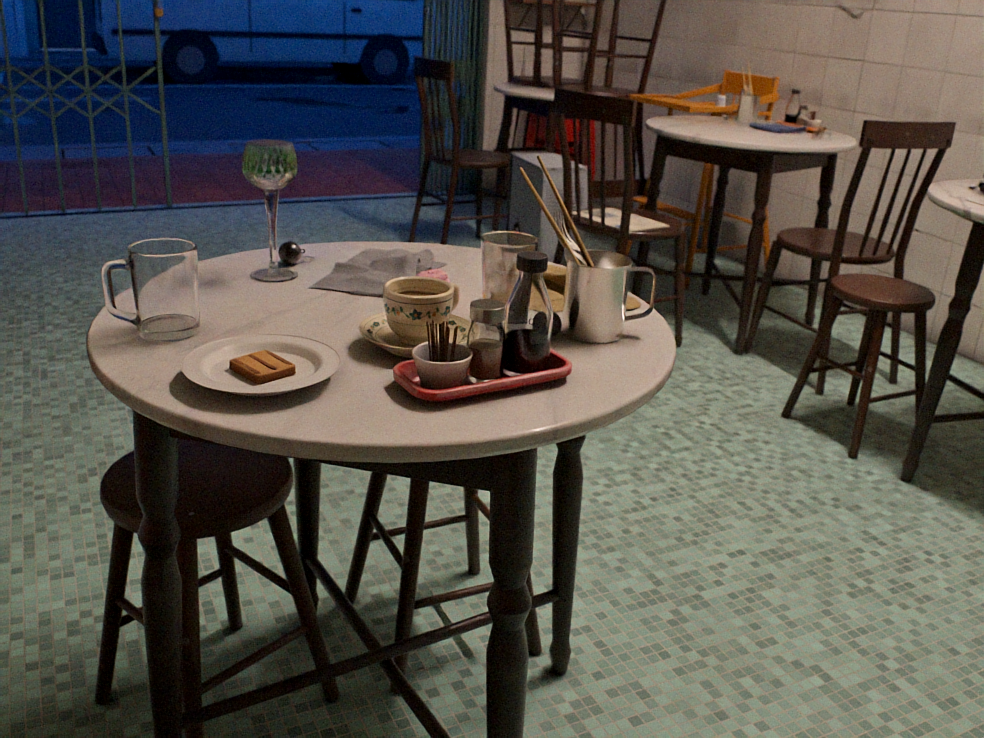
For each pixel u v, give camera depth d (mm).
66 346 3007
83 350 2983
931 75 3356
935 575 2029
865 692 1663
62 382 2741
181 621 1203
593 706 1600
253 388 924
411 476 1030
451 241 4531
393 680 1405
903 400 2960
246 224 4639
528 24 5281
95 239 4241
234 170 5948
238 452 1463
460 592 1618
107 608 1457
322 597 1847
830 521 2228
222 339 1043
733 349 3318
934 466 2531
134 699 1551
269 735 1495
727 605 1893
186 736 1355
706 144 3084
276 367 980
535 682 1650
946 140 2774
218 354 1014
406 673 1654
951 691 1674
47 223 4472
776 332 3520
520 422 930
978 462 2567
